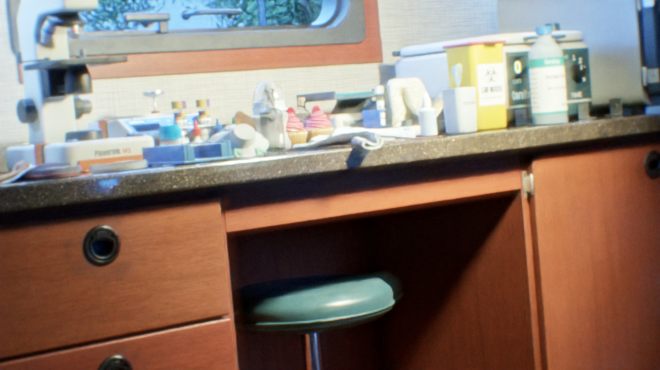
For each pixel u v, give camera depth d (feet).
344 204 7.758
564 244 8.852
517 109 9.275
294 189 7.530
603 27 9.972
